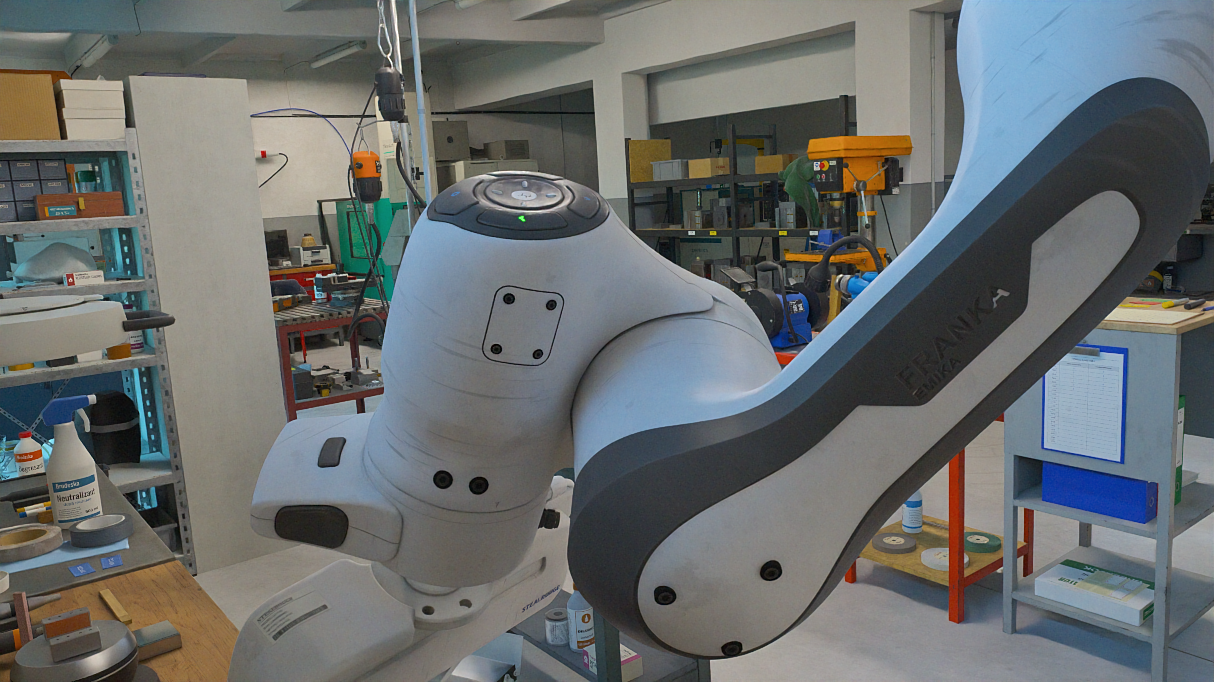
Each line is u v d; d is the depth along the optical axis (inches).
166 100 135.48
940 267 11.09
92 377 216.69
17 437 208.42
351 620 16.24
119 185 145.99
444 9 289.44
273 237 367.27
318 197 385.89
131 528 66.03
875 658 107.32
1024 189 10.86
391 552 15.72
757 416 11.77
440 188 382.12
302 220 382.60
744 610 12.00
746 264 305.22
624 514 11.90
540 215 13.51
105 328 29.79
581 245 13.50
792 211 272.12
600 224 13.93
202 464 143.26
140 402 161.99
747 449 11.59
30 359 27.66
